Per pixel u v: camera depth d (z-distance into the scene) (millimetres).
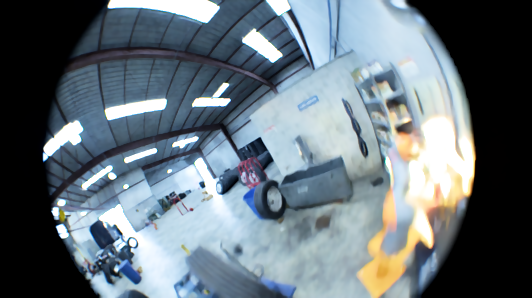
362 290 372
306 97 2246
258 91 12574
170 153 16544
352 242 1091
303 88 2200
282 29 4965
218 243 2705
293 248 1642
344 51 1707
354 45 1163
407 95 630
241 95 12268
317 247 1405
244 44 5495
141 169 12706
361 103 1700
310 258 1276
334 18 954
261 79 9677
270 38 5589
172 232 4817
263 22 4099
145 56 2269
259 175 5235
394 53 444
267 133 3017
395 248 260
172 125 9724
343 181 1816
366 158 1984
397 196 338
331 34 1584
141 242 4647
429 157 307
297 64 9447
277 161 3171
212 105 11205
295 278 1050
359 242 1008
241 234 2757
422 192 332
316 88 2069
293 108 2475
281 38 5819
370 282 392
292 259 1422
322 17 1225
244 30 4336
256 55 6957
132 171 11403
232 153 18112
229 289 455
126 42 1251
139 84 3721
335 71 1727
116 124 4304
